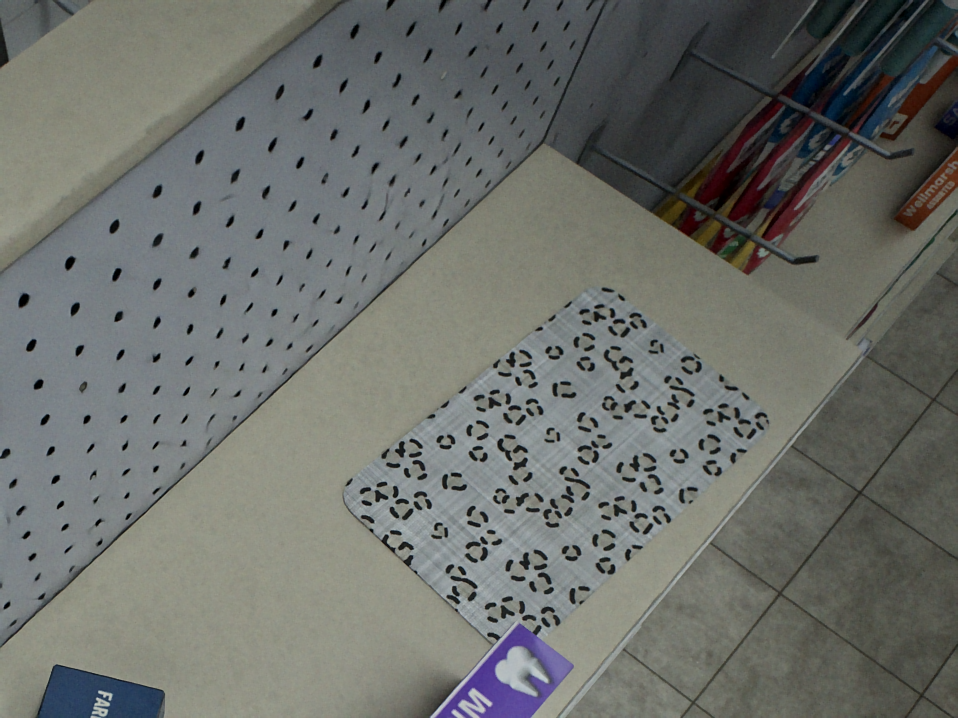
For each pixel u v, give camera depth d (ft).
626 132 2.907
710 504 2.025
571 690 1.884
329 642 1.904
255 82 1.251
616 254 2.231
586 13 1.984
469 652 1.904
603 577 1.957
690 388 2.109
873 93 4.163
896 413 6.598
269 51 1.217
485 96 1.874
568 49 2.047
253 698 1.863
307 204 1.605
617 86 2.508
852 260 4.084
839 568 6.206
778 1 3.274
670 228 2.260
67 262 1.537
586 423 2.074
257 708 1.856
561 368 2.118
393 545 1.969
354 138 1.572
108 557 1.952
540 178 2.299
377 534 1.976
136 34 1.190
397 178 1.819
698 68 3.053
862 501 6.369
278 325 1.863
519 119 2.110
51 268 1.189
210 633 1.904
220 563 1.954
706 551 6.222
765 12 3.237
